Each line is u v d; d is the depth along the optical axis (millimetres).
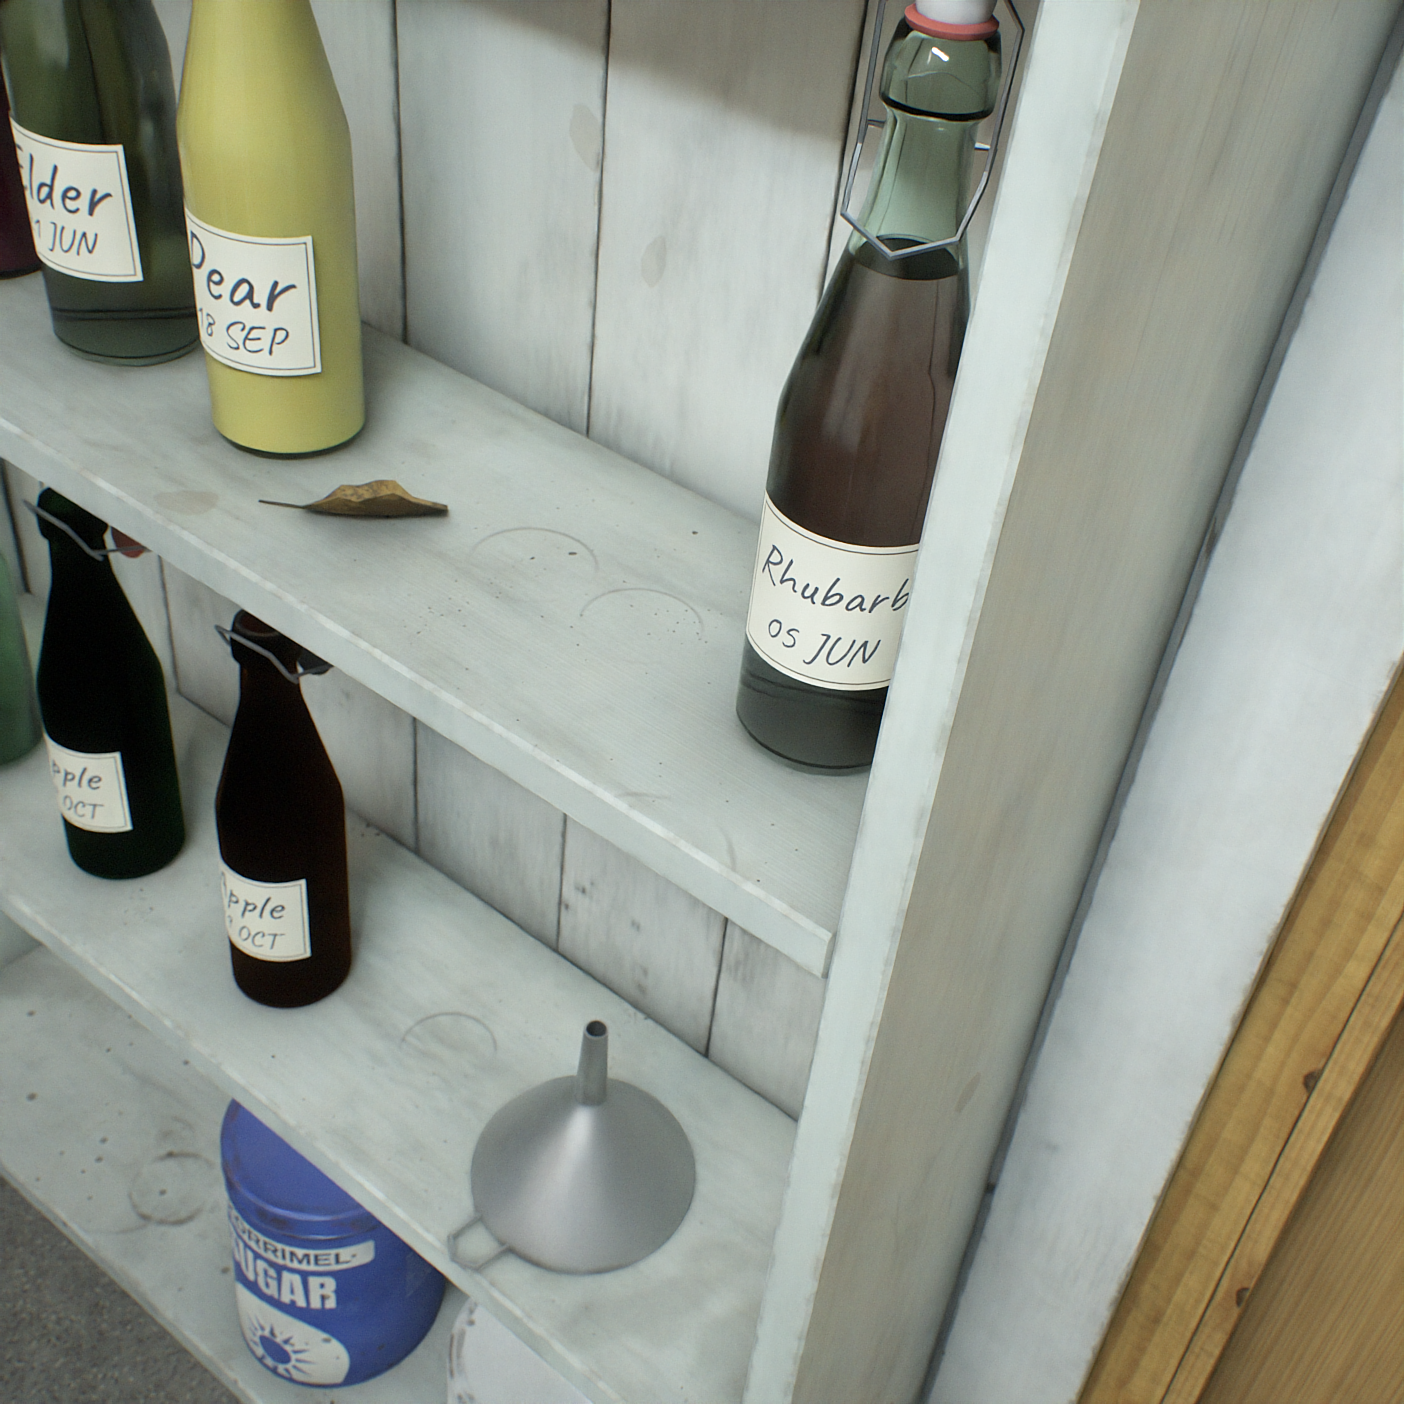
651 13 660
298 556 681
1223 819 644
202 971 967
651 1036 962
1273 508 573
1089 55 356
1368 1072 740
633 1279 841
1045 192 375
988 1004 665
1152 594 578
